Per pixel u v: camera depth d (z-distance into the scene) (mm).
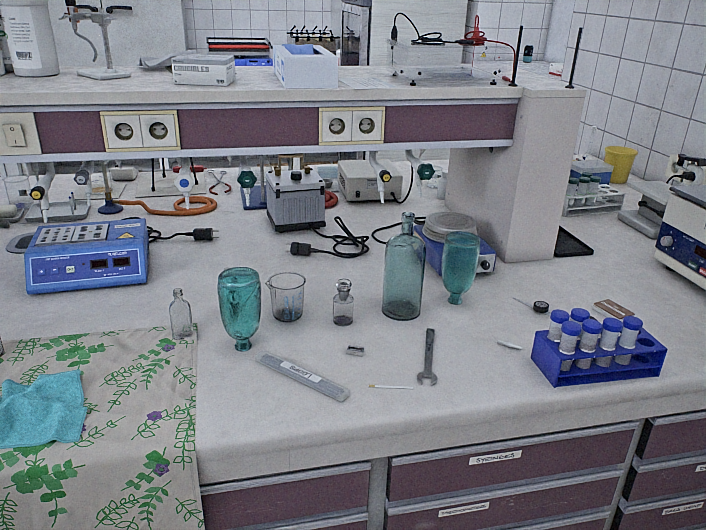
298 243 1560
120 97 1209
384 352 1176
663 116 2161
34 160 1236
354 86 1329
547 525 1266
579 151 2680
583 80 2612
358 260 1554
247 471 991
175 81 1290
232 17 4723
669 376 1130
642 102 2262
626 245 1693
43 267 1336
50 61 1331
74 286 1347
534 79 1508
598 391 1087
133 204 1803
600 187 1962
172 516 978
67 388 1030
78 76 1353
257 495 1041
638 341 1175
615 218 1886
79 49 3930
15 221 1718
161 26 3979
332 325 1261
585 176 1911
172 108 1254
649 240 1731
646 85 2234
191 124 1279
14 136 1201
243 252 1578
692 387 1137
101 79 1312
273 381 1082
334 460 1026
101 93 1197
